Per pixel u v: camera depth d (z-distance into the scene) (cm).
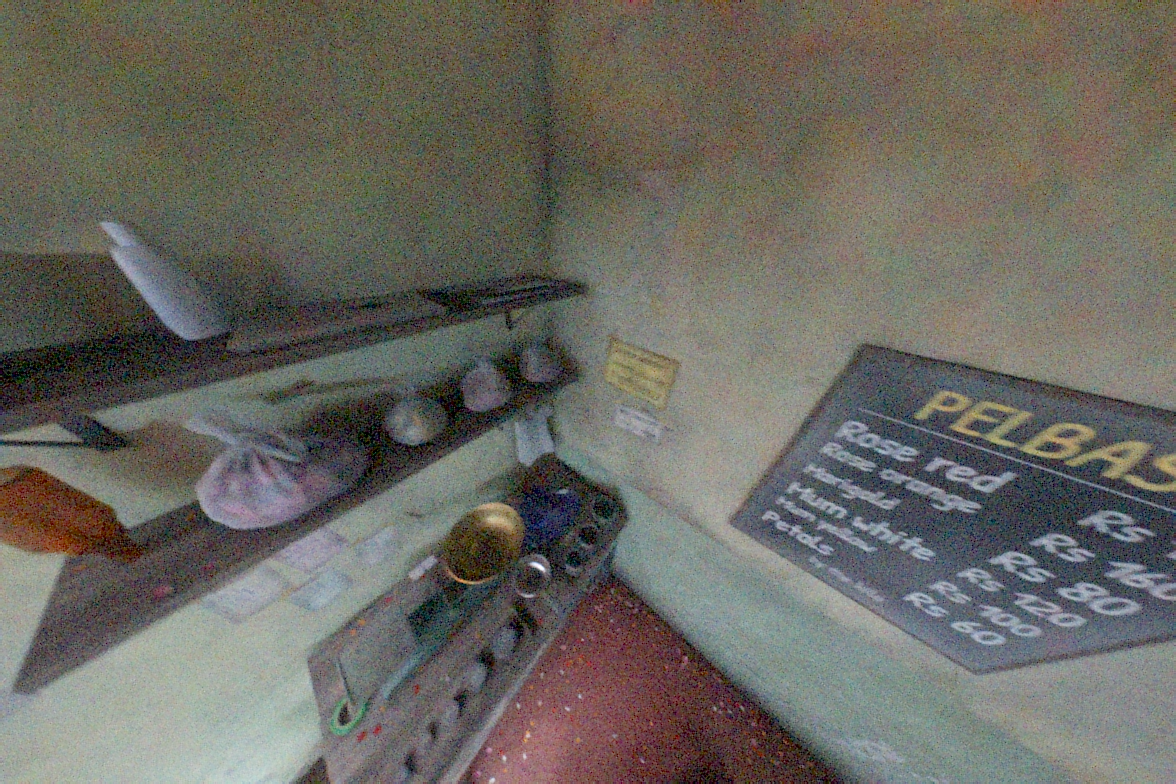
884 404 46.9
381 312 44.2
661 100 50.2
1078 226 30.0
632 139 56.2
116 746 50.0
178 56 30.2
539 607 85.9
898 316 42.2
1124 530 35.7
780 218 46.4
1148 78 24.8
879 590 61.2
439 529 97.2
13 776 41.2
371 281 52.8
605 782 101.6
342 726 63.5
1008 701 54.6
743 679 118.8
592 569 96.2
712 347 64.0
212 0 30.4
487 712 66.8
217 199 36.0
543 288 65.1
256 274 41.2
